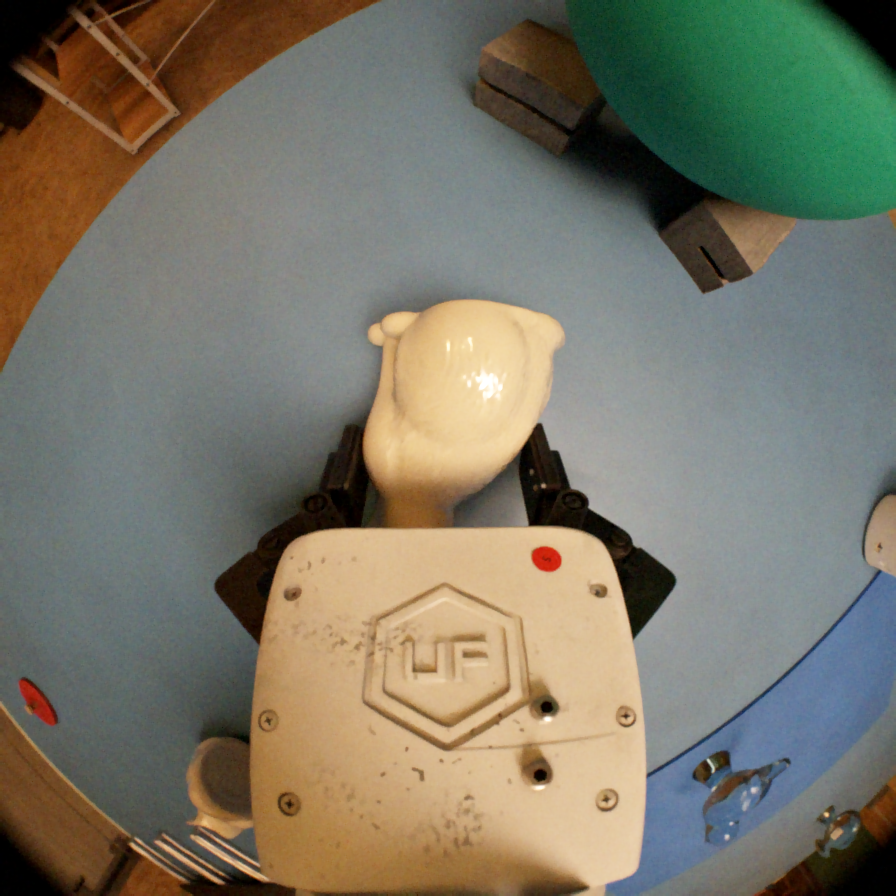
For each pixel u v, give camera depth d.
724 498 0.212
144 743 0.237
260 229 0.185
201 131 0.172
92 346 0.190
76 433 0.197
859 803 0.343
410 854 0.050
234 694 0.225
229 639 0.219
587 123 0.167
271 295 0.191
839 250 0.188
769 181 0.083
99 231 0.178
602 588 0.099
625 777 0.062
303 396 0.199
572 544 0.107
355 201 0.185
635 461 0.207
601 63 0.090
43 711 0.230
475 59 0.170
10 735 0.787
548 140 0.173
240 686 0.224
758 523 0.215
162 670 0.223
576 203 0.187
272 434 0.201
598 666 0.081
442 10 0.162
